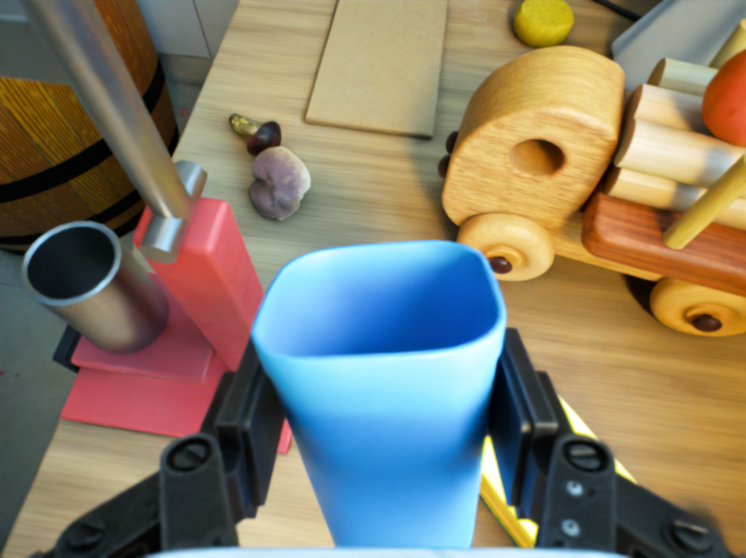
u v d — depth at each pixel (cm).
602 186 30.6
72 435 33.4
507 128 28.3
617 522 9.6
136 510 10.0
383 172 44.4
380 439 12.3
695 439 34.3
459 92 49.3
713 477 33.2
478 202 34.7
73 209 102.0
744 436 34.5
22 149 84.5
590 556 7.8
